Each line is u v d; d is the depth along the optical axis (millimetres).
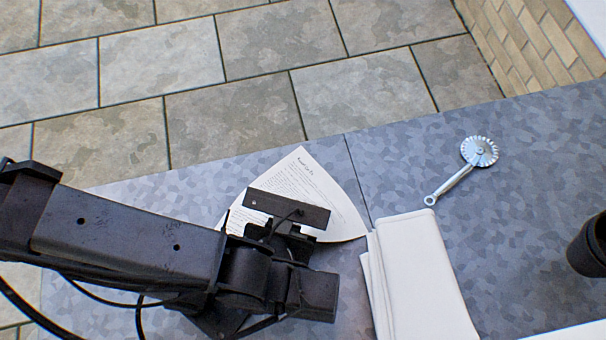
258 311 523
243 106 1965
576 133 832
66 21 2257
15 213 380
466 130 847
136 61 2114
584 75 1437
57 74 2100
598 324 558
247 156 844
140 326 655
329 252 751
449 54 2043
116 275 375
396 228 698
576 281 710
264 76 2036
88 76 2086
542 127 842
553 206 769
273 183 812
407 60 2038
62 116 1993
